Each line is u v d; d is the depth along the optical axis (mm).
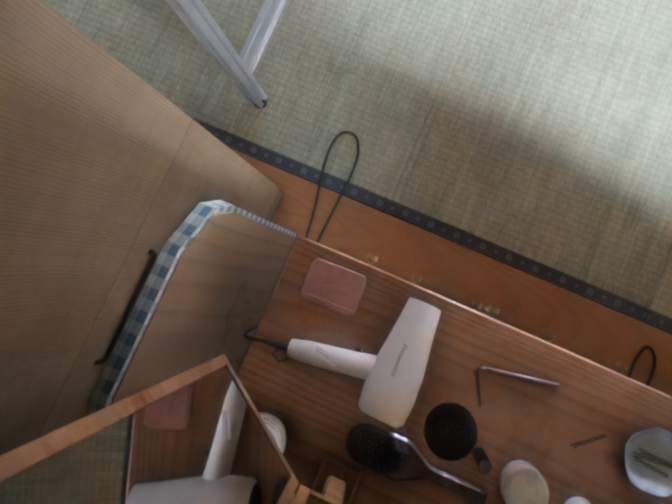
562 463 1058
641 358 1465
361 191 1523
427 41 1569
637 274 1490
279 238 1361
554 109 1543
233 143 1542
